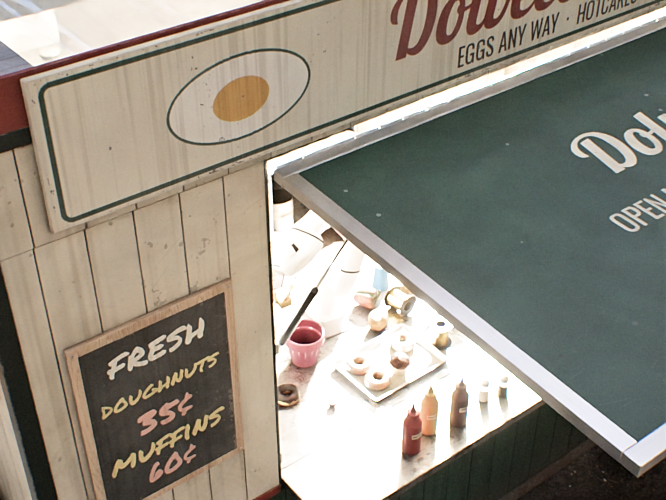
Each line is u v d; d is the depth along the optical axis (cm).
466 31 256.6
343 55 234.2
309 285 534.1
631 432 177.1
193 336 248.9
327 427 323.9
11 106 190.1
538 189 235.6
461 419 320.7
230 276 249.6
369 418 327.1
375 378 340.5
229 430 275.5
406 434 308.9
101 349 232.1
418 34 246.3
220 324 252.9
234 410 272.8
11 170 197.1
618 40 297.2
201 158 222.5
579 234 222.3
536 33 274.6
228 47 212.6
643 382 186.8
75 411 238.6
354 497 300.6
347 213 225.3
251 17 212.6
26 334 218.6
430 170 240.6
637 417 179.9
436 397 314.5
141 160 212.6
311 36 225.3
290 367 347.0
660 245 219.9
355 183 235.4
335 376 343.2
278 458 298.6
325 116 240.0
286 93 228.8
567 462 430.2
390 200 230.4
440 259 213.9
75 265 217.9
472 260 213.9
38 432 233.4
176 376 252.0
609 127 258.6
